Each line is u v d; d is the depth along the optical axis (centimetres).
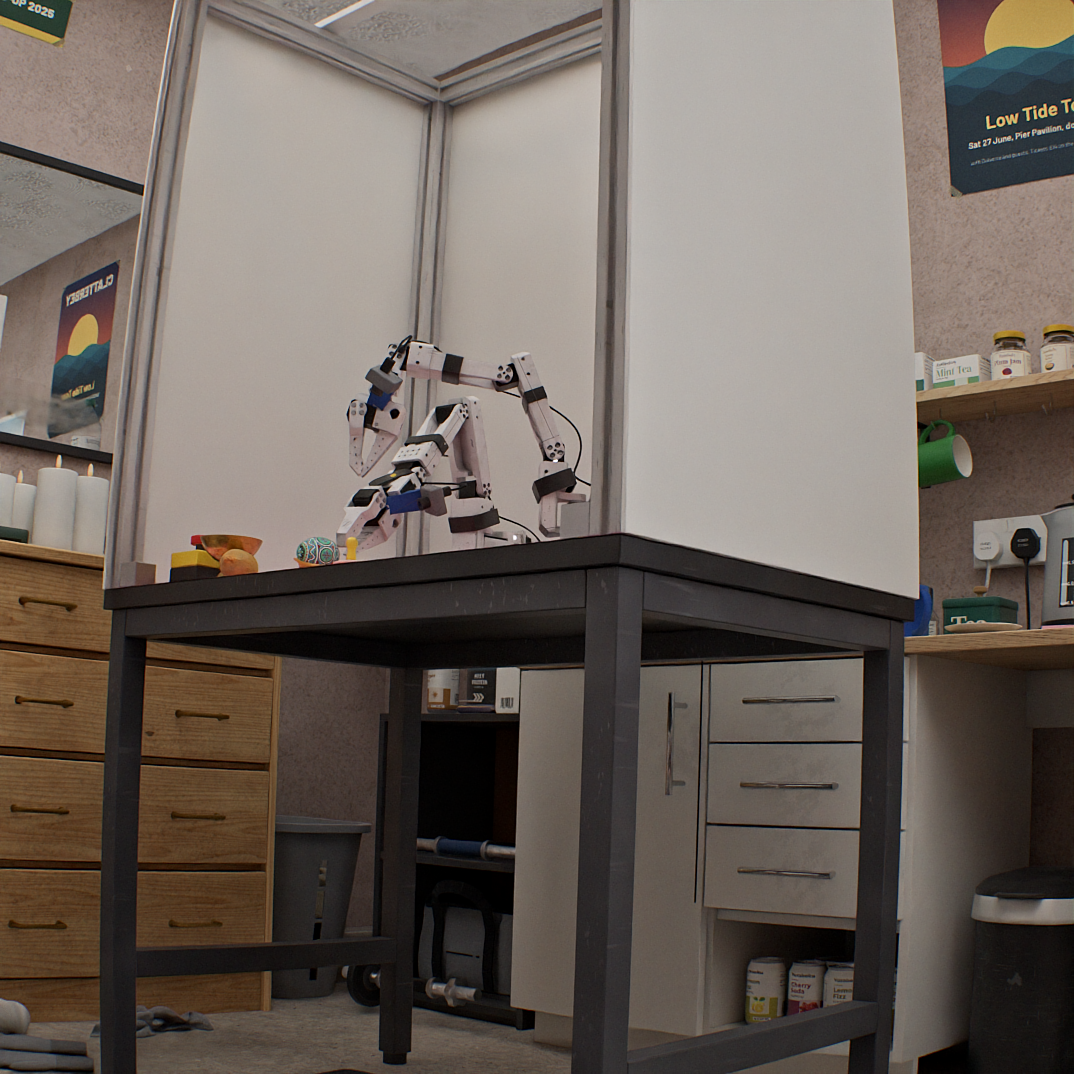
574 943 245.0
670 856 234.1
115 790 195.1
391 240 249.6
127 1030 191.0
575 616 187.3
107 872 194.3
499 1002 278.0
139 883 253.3
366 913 347.8
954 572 258.5
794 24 173.4
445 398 247.9
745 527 154.0
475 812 320.7
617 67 149.4
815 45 176.8
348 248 242.0
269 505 225.7
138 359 204.5
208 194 220.5
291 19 230.1
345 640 228.6
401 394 248.7
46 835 240.2
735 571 153.0
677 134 151.3
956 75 270.0
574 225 233.2
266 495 225.4
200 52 215.6
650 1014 231.8
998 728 230.7
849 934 257.7
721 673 232.6
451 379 181.2
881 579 175.5
